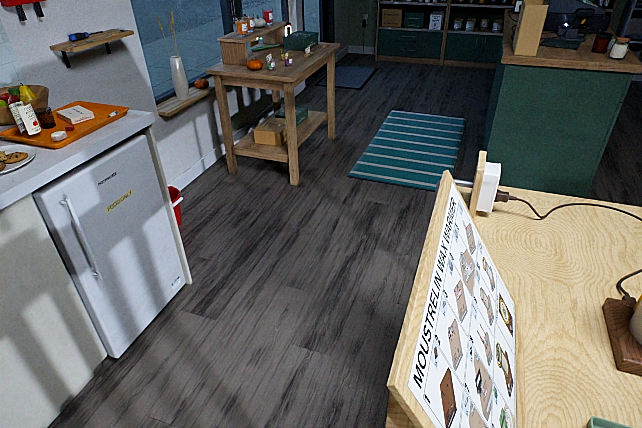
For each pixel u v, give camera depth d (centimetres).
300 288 212.3
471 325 61.4
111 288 163.4
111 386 168.6
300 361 176.9
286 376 171.1
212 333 189.8
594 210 113.9
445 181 71.8
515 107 235.5
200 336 188.5
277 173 310.7
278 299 206.3
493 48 504.8
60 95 197.0
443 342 51.9
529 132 240.1
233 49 269.6
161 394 165.4
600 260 97.2
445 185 71.1
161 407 160.9
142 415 158.4
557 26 266.6
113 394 165.7
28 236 128.1
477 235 77.6
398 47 540.9
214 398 163.7
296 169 289.7
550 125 234.4
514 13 321.8
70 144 142.1
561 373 73.2
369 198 280.6
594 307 85.5
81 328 153.8
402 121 386.7
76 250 144.9
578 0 258.9
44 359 141.2
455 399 49.9
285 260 230.2
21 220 125.1
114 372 173.9
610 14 451.8
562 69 218.0
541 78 223.4
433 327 50.8
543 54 223.5
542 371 73.6
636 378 72.2
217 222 260.6
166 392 166.1
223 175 309.5
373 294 208.1
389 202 276.2
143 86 244.8
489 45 504.5
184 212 270.3
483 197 108.5
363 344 183.5
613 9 446.3
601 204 116.3
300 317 196.7
